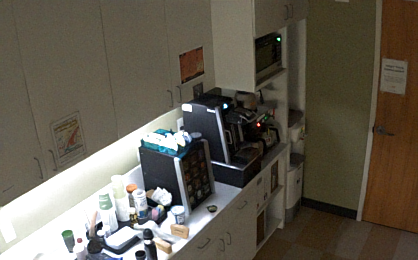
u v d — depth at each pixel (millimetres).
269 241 3651
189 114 2863
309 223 3839
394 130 3269
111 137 2154
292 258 3411
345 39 3224
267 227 3642
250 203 3028
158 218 2510
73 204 2403
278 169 3543
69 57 1821
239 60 2726
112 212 2424
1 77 1540
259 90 3014
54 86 1783
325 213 3959
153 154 2590
